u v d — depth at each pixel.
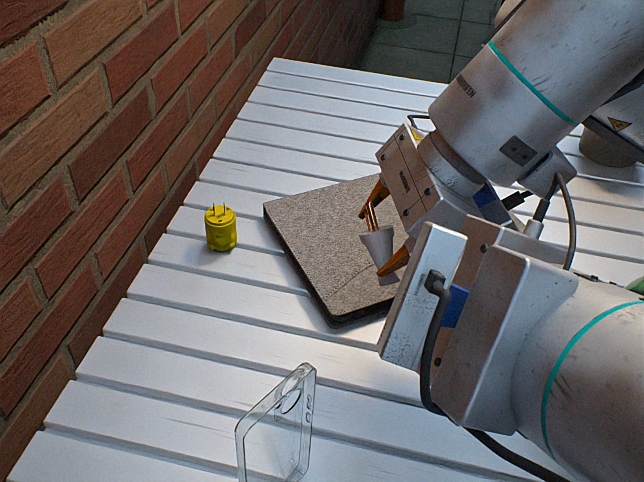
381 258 0.554
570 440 0.276
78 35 0.692
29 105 0.633
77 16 0.684
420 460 0.594
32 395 0.750
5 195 0.625
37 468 0.557
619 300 0.298
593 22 0.416
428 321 0.368
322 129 0.993
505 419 0.320
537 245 0.393
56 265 0.741
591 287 0.316
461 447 0.593
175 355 0.653
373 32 3.298
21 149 0.635
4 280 0.651
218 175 0.888
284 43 1.568
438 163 0.500
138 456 0.569
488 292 0.321
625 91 0.498
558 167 0.488
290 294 0.726
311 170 0.909
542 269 0.304
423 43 3.231
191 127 1.068
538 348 0.301
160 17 0.875
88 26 0.708
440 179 0.502
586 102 0.447
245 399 0.618
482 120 0.461
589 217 0.862
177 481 0.554
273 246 0.785
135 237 0.937
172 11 0.909
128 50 0.806
